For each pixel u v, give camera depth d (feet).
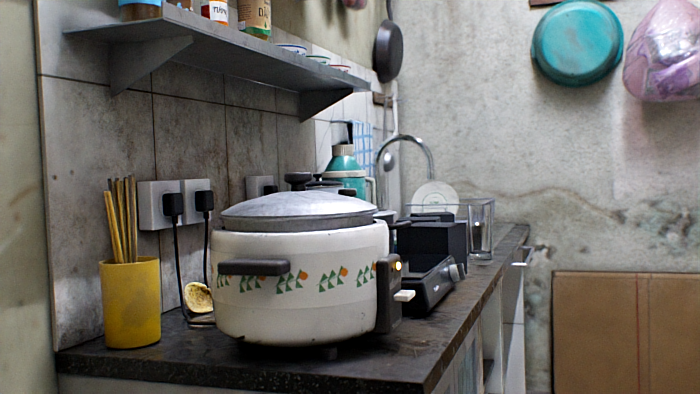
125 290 2.970
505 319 8.371
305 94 5.633
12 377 2.775
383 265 2.794
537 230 8.368
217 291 2.826
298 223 2.692
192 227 4.049
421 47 8.751
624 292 7.803
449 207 7.602
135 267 2.980
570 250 8.242
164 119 3.790
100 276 3.023
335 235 2.664
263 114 5.009
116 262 2.986
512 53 8.347
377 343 2.944
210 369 2.700
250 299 2.674
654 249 7.905
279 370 2.598
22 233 2.839
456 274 4.044
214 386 2.700
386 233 2.925
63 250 3.023
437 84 8.705
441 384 3.192
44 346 2.945
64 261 3.027
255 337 2.690
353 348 2.876
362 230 2.750
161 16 2.837
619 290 7.819
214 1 3.699
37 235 2.918
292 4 5.649
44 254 2.955
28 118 2.882
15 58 2.820
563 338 8.065
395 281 2.906
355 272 2.712
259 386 2.624
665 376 7.706
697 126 7.667
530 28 8.253
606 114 8.003
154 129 3.698
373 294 2.791
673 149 7.769
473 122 8.569
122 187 3.199
